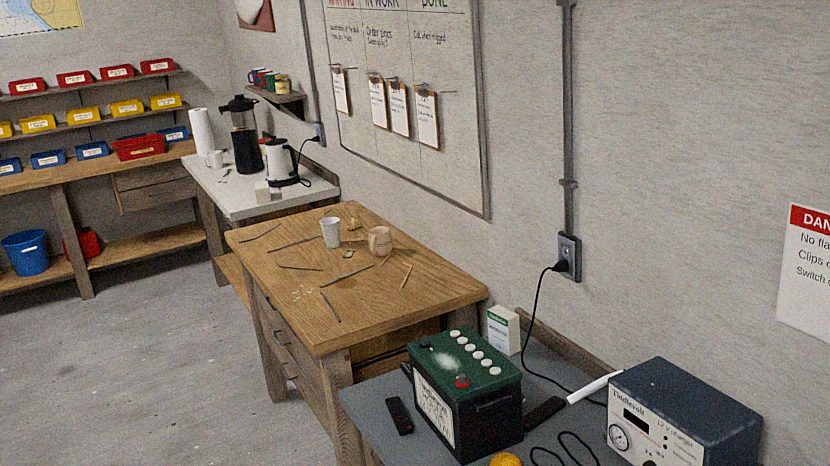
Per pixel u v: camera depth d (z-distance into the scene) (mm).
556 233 1851
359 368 2272
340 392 1880
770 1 1133
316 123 3374
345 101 2900
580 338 1875
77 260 4382
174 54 4722
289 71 3627
